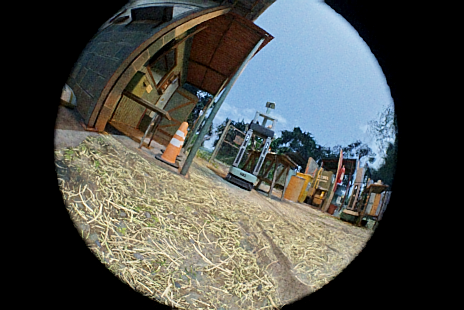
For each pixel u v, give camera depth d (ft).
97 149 0.898
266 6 1.835
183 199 1.591
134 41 1.281
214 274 0.389
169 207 1.155
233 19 3.270
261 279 0.347
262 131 5.794
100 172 0.659
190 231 0.900
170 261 0.376
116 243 0.191
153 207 0.950
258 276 0.396
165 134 11.197
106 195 0.509
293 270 0.392
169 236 0.664
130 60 1.330
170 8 0.921
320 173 10.288
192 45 6.333
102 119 1.416
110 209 0.425
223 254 0.696
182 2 1.401
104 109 1.362
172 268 0.312
